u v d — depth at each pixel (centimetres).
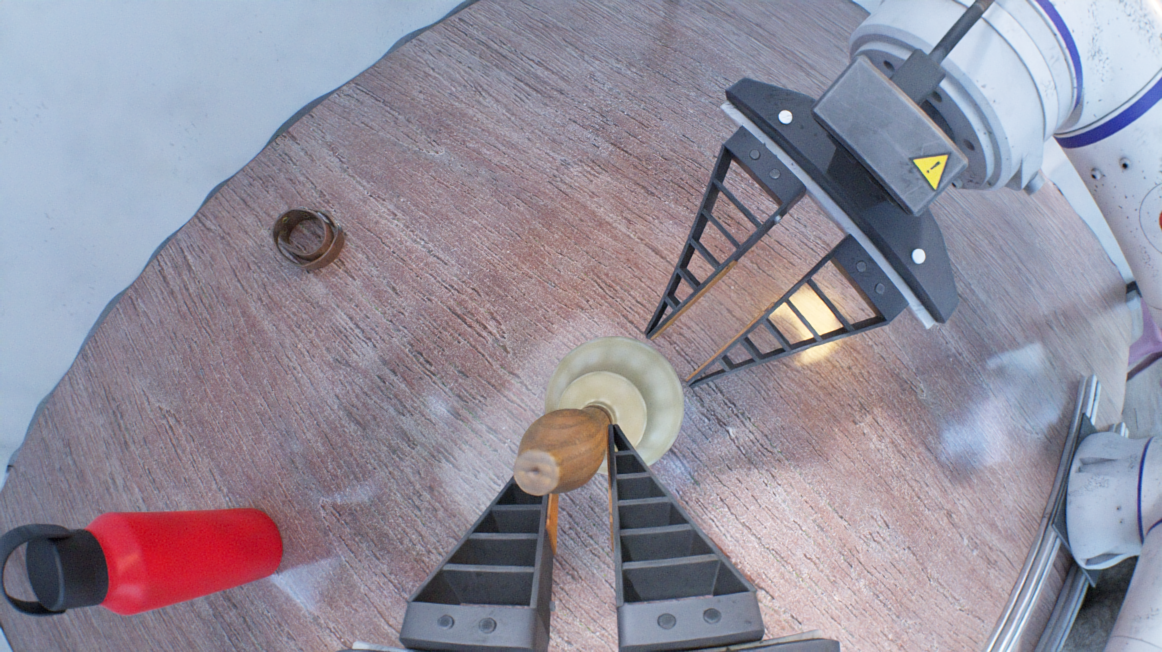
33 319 31.2
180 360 40.7
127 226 39.1
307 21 42.4
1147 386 127.0
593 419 15.1
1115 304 52.1
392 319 43.9
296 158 49.6
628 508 14.6
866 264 16.3
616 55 57.2
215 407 39.6
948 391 44.6
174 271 44.0
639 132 52.8
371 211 47.6
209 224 46.3
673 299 21.1
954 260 50.6
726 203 50.2
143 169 36.4
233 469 37.8
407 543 37.3
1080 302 51.0
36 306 31.2
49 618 26.9
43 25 17.1
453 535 37.9
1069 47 9.0
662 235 48.4
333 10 43.8
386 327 43.6
